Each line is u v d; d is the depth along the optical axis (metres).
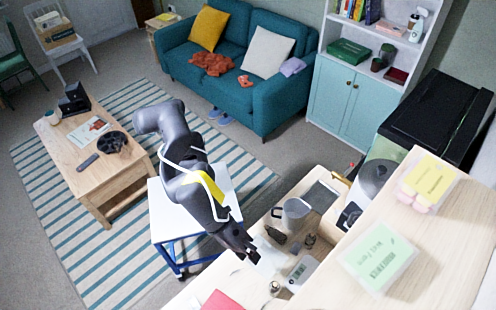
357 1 1.705
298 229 1.098
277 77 2.062
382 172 0.840
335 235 0.991
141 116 0.822
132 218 1.988
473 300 0.321
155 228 1.307
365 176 0.869
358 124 2.188
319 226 1.038
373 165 0.896
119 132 1.878
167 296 1.645
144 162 1.836
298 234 1.084
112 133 1.862
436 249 0.369
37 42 3.082
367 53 1.974
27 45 3.014
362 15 1.761
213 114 2.643
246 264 1.010
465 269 0.348
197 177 0.682
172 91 2.967
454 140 0.962
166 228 1.307
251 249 0.733
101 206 1.921
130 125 2.627
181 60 2.570
